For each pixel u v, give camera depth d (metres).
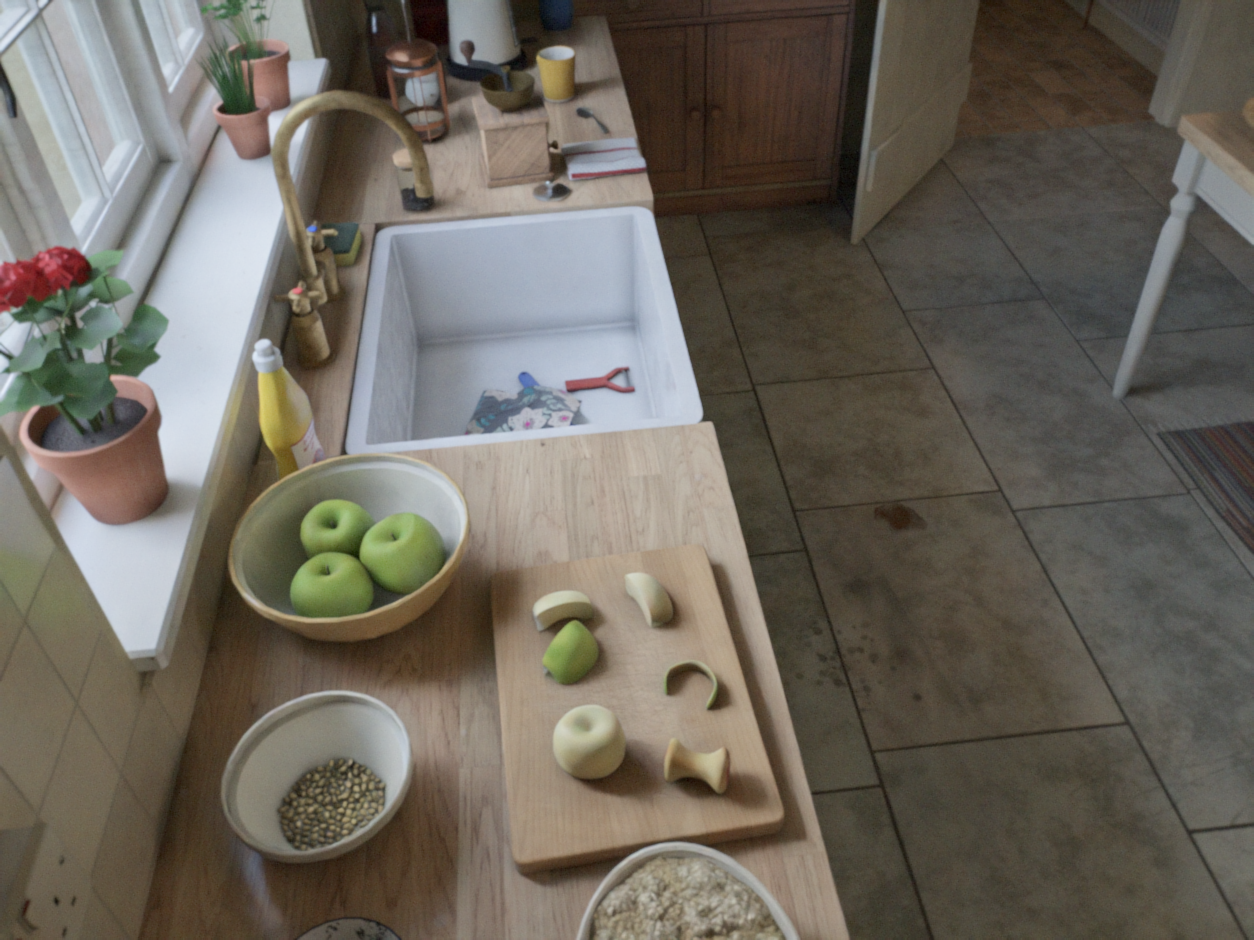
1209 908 1.822
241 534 1.166
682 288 3.368
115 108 1.554
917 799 1.998
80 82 3.510
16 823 0.748
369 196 1.952
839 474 2.684
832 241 3.548
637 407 1.840
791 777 1.017
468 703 1.096
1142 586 2.369
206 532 1.193
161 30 1.777
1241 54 3.924
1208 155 2.314
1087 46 4.736
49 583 0.828
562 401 1.818
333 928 0.883
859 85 3.856
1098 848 1.911
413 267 1.910
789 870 0.947
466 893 0.943
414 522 1.162
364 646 1.158
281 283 1.633
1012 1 5.204
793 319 3.212
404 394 1.821
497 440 1.428
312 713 1.022
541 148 1.933
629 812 0.972
